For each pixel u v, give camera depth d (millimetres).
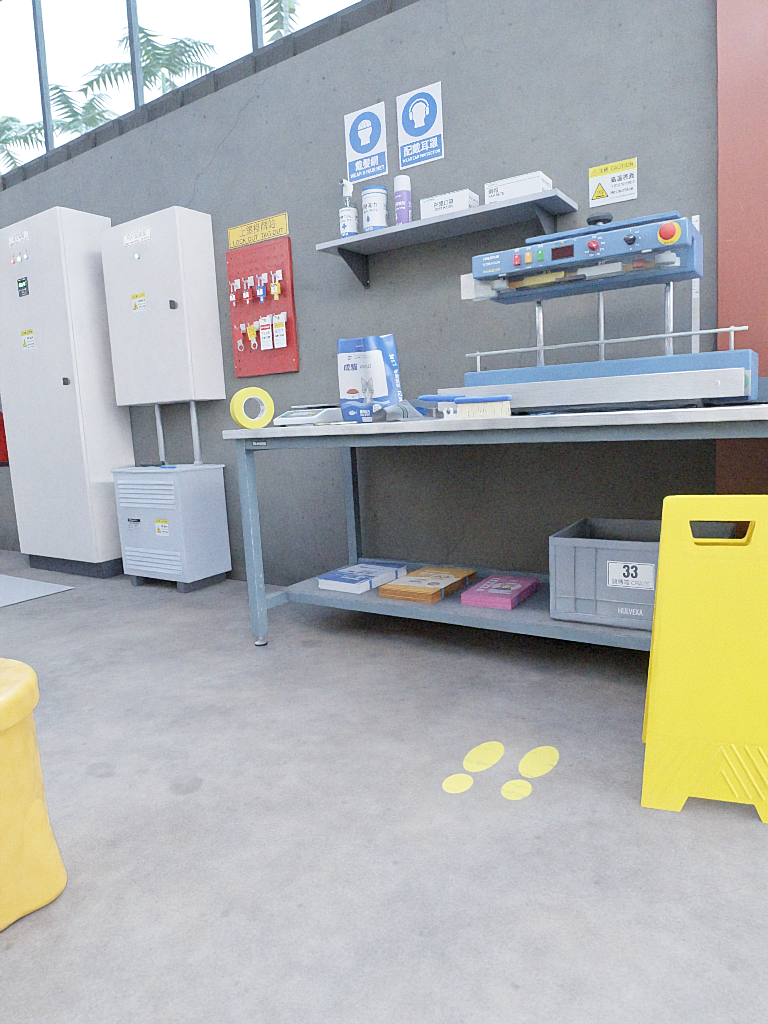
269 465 3297
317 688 2061
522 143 2388
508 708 1851
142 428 3794
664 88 2112
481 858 1230
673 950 991
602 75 2207
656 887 1126
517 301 2121
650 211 2192
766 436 1480
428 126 2573
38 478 3885
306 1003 936
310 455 3144
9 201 4206
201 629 2720
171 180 3382
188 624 2798
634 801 1380
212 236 3278
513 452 2586
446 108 2524
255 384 3269
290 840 1314
